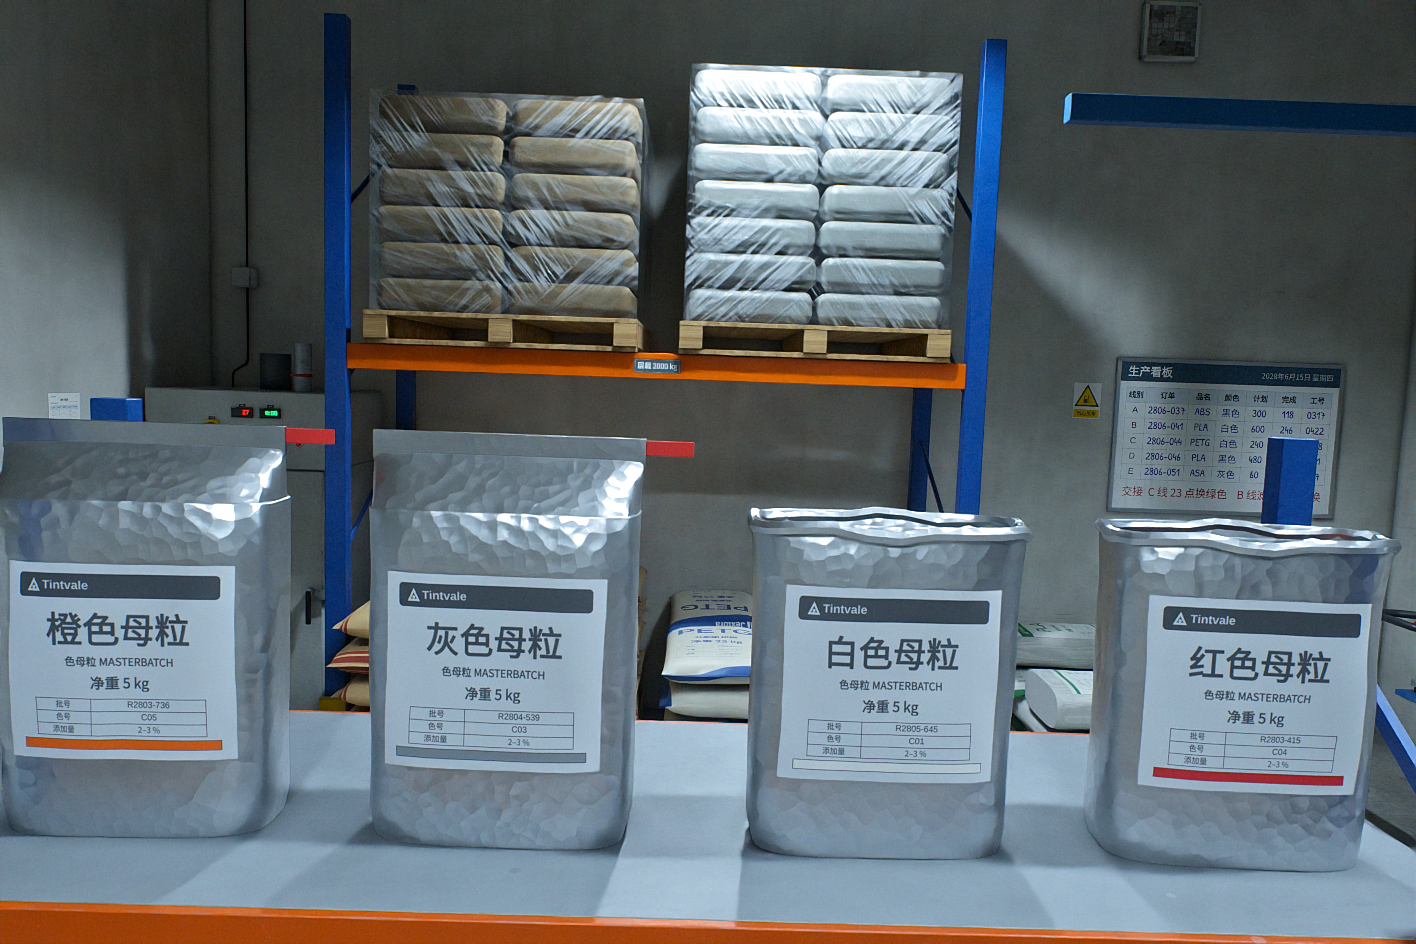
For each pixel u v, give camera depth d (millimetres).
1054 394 5585
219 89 5389
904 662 932
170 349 5083
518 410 5565
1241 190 5490
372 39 5372
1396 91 5449
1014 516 5647
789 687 937
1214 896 901
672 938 824
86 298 4377
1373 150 5477
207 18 5345
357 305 5503
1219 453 5610
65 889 846
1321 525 5669
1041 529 5655
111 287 4559
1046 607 5698
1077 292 5534
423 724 934
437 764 937
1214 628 933
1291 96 5446
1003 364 5567
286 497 985
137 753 933
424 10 5361
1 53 3803
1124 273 5526
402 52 5380
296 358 4818
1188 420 5591
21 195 3940
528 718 932
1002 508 5642
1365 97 5450
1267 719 938
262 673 951
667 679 4577
